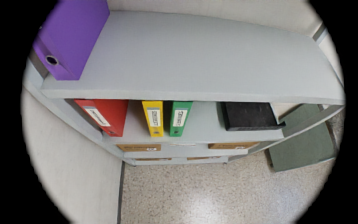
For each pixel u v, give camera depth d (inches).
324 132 36.05
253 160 61.65
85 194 25.59
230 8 19.41
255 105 31.71
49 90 10.64
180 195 51.79
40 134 15.47
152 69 12.89
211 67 13.92
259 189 55.54
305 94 13.83
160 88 11.94
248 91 12.94
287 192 55.58
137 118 27.02
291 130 26.88
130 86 11.69
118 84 11.65
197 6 19.12
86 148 27.44
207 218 48.63
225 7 19.29
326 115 19.54
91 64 12.41
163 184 53.07
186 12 19.84
